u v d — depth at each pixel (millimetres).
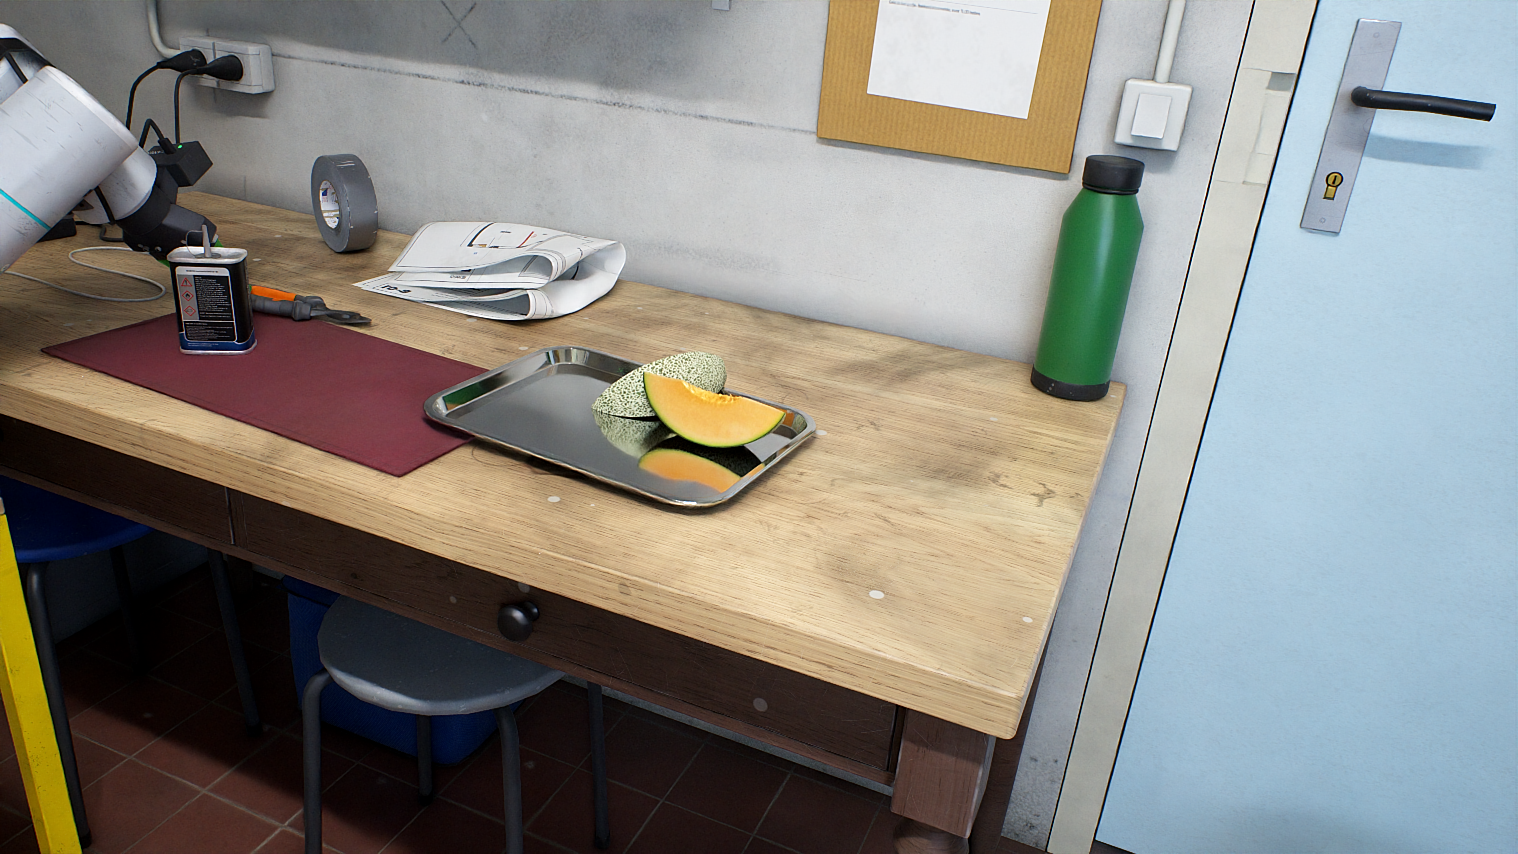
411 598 1031
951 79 1314
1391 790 1440
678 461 1054
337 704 1750
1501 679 1337
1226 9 1187
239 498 1083
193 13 1758
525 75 1557
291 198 1810
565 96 1543
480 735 1755
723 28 1418
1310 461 1338
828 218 1450
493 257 1461
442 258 1500
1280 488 1363
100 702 1800
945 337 1443
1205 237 1275
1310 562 1380
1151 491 1404
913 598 867
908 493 1034
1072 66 1257
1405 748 1414
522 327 1372
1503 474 1259
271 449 1015
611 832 1628
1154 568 1438
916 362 1367
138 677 1864
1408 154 1188
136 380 1123
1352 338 1272
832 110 1386
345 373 1182
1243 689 1474
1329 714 1438
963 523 988
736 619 837
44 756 1003
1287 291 1283
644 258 1583
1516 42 1117
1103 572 1469
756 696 905
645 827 1642
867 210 1425
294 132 1760
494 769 1729
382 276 1516
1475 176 1171
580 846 1599
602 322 1413
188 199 1815
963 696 779
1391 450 1297
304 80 1716
